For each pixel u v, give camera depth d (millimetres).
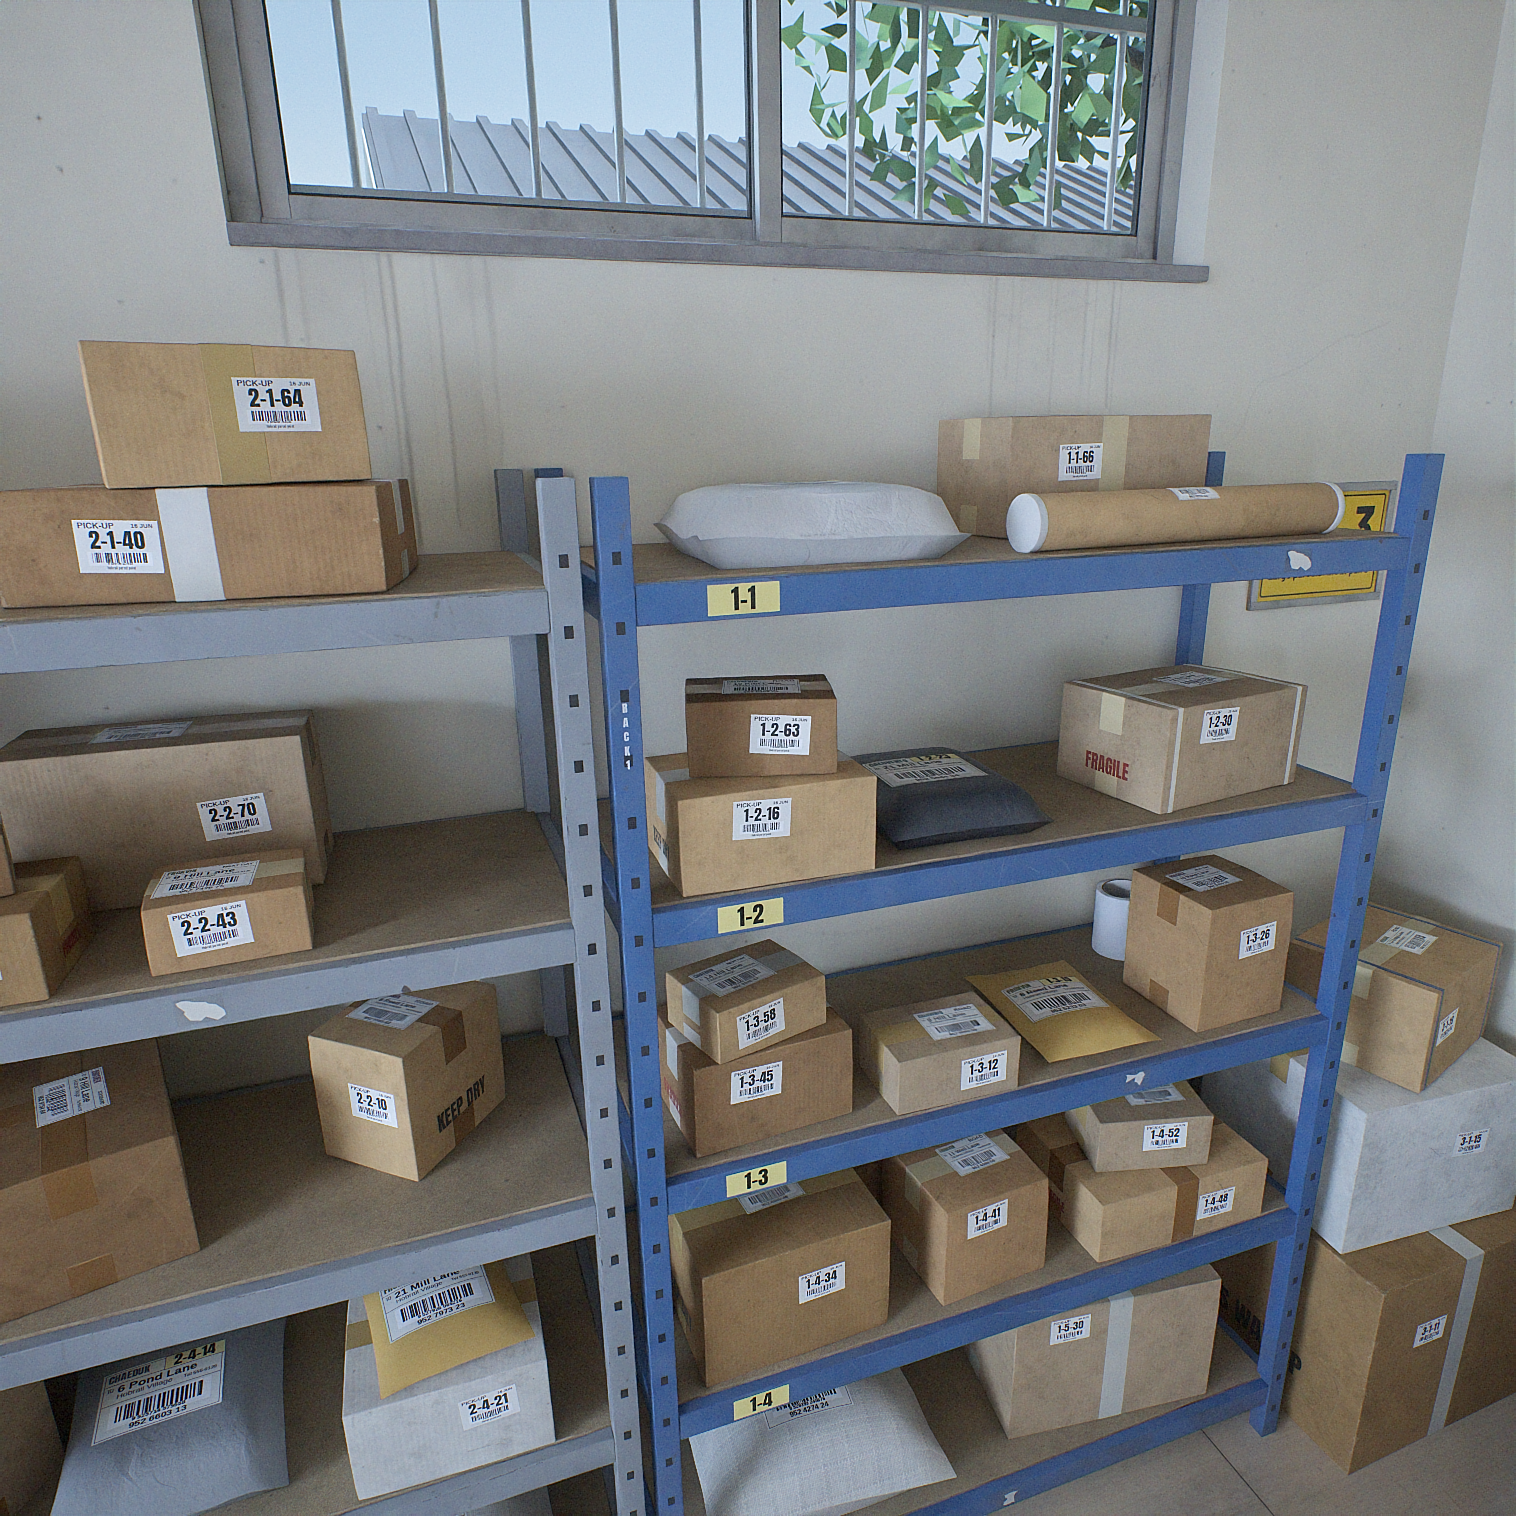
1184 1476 1914
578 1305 1659
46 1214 1148
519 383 1453
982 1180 1660
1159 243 1810
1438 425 2030
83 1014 1050
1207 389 1838
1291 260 1823
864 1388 1771
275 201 1394
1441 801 2116
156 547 1006
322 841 1352
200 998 1084
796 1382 1530
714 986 1403
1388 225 1871
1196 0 1710
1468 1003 1876
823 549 1232
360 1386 1352
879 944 1930
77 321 1264
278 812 1286
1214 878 1714
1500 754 1990
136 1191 1196
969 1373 1980
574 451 1503
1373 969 1844
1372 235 1866
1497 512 1942
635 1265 1737
